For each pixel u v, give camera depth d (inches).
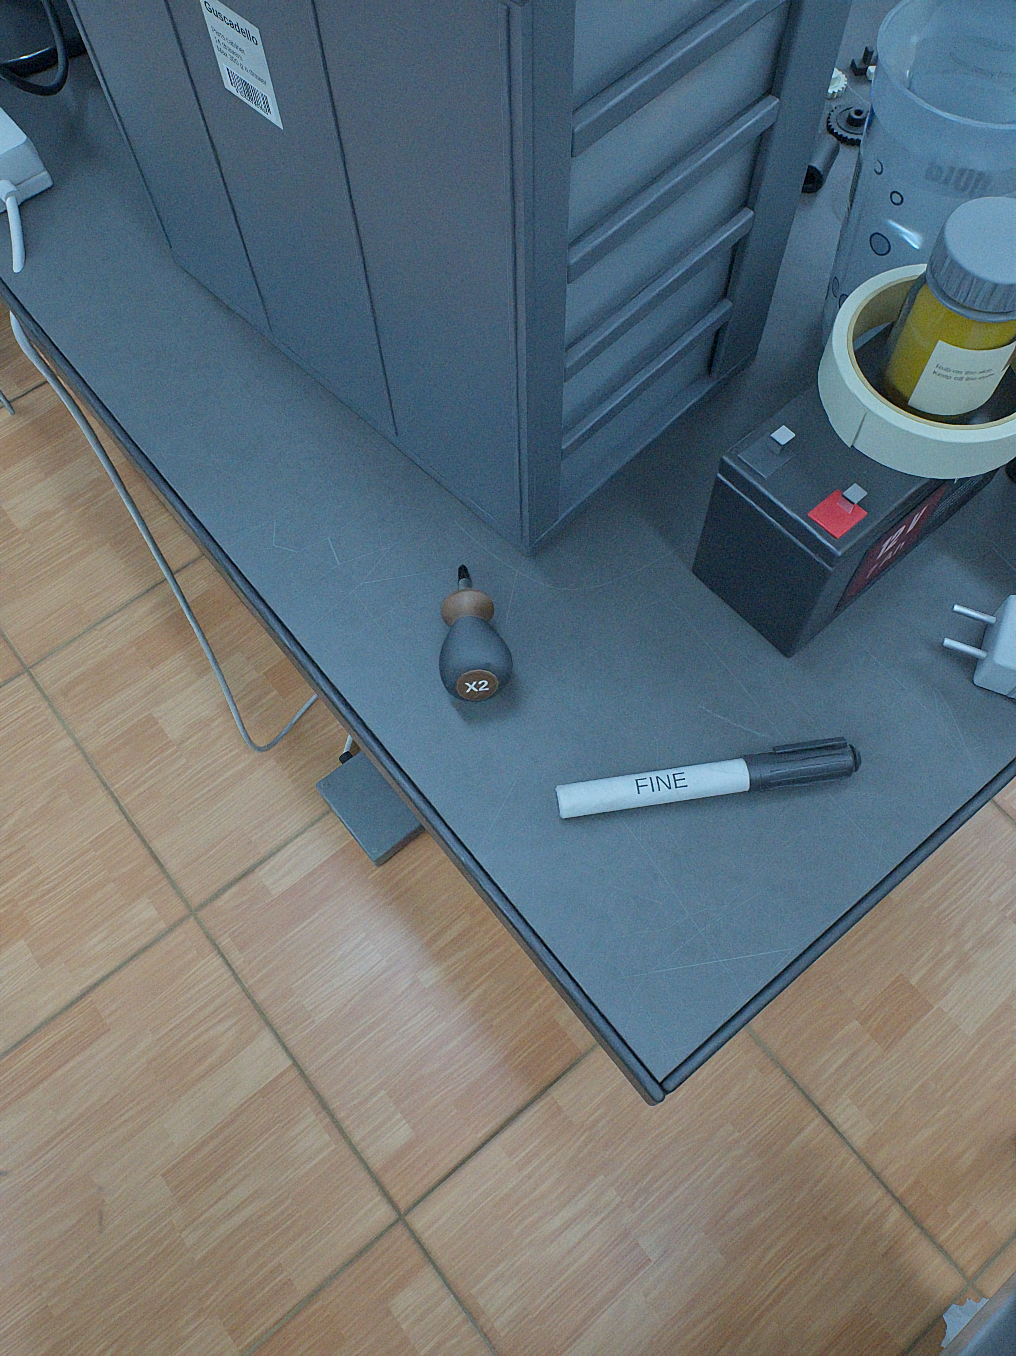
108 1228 42.15
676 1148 42.91
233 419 22.09
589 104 12.85
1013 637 18.38
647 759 18.71
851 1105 43.45
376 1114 43.71
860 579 18.60
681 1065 16.62
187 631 53.43
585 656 19.59
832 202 24.33
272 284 20.55
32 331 23.31
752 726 18.93
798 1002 45.20
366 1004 45.57
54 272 23.96
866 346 17.81
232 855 48.48
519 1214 42.04
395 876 47.90
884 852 17.91
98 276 23.88
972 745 18.69
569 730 18.98
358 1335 40.42
